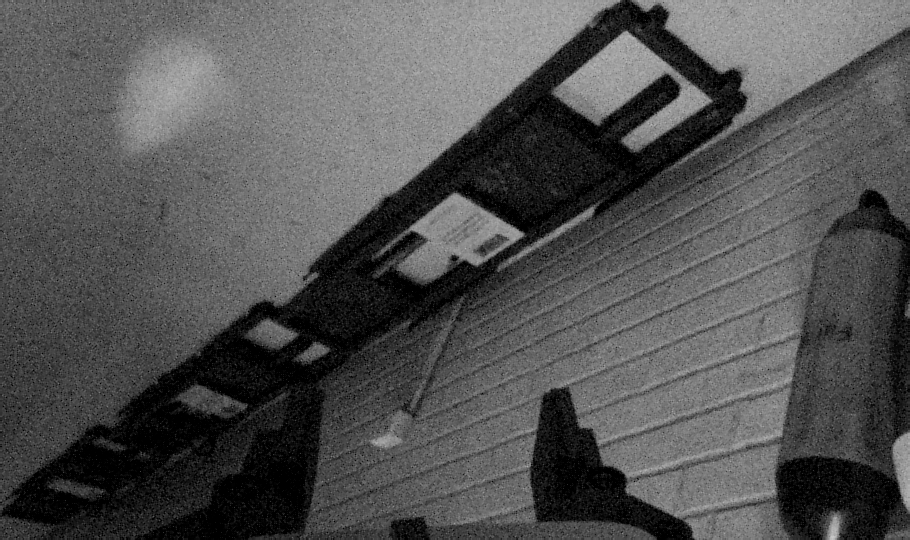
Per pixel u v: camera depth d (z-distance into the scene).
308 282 2.769
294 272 2.732
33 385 3.829
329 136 2.163
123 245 2.755
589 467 0.229
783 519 0.976
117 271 2.899
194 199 2.483
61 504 5.040
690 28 1.713
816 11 1.634
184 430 3.798
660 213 1.994
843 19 1.639
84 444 4.259
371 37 1.870
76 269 2.927
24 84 2.181
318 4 1.818
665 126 1.948
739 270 1.607
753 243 1.624
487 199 2.160
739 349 1.466
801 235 1.522
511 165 2.049
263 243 2.620
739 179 1.806
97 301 3.099
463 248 2.306
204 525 0.189
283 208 2.452
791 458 0.982
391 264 2.462
